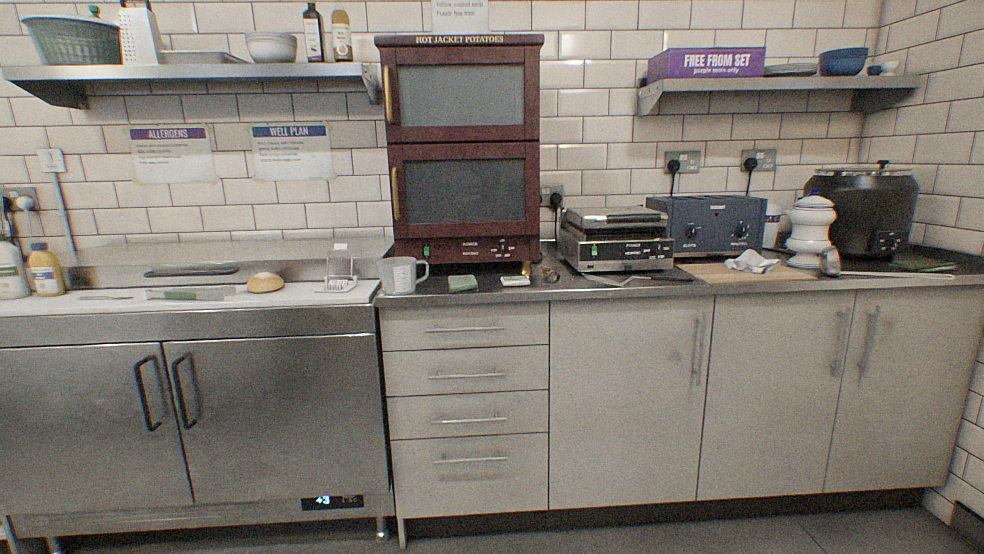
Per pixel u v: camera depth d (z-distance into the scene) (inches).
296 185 73.83
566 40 71.02
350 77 68.04
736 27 72.04
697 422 60.24
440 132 54.67
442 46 52.74
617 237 60.06
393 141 54.61
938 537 63.11
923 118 66.50
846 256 65.04
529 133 55.28
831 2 71.91
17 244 73.60
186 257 62.34
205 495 57.52
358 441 56.96
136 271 58.97
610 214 59.31
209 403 54.66
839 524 65.69
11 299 55.22
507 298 53.60
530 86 54.03
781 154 77.09
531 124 55.05
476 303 54.68
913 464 63.78
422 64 52.85
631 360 57.59
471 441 59.01
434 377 54.95
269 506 60.65
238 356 53.49
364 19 68.79
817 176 67.14
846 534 63.95
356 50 69.68
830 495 67.31
